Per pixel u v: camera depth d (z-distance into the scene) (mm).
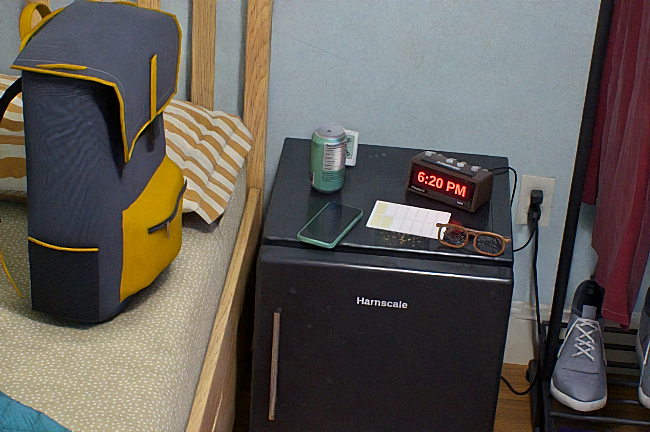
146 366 2266
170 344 2328
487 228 2739
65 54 2154
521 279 3195
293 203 2779
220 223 2703
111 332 2337
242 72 3014
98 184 2212
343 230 2682
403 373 2707
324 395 2746
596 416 2855
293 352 2705
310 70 3000
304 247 2671
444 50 2955
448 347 2672
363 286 2625
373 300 2636
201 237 2618
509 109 3005
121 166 2234
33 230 2274
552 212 3110
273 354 2658
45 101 2165
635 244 2547
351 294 2635
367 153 2974
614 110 2686
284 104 3041
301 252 2634
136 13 2293
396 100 3016
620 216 2577
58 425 2036
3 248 2539
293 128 3066
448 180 2788
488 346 2664
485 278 2600
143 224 2284
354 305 2645
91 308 2303
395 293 2626
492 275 2605
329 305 2650
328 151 2767
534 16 2905
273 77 3014
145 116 2267
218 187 2681
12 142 2651
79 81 2146
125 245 2290
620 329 3125
